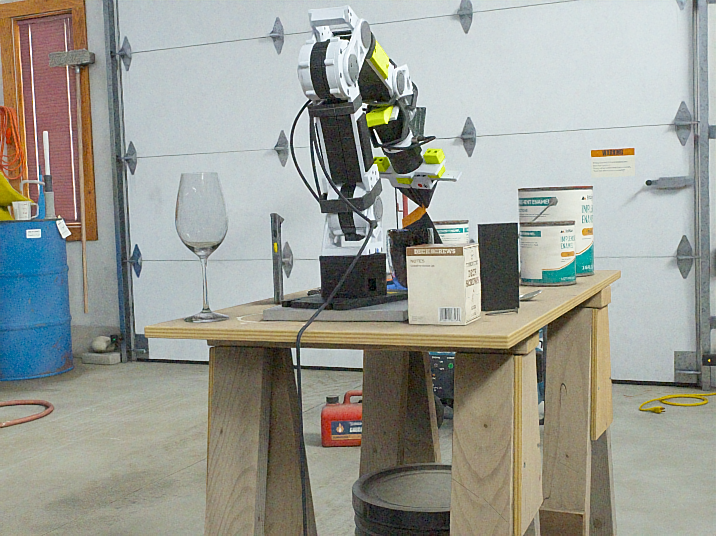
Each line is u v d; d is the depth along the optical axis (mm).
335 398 3551
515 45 4555
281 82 5091
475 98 4657
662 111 4302
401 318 1359
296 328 1330
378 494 1764
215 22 5230
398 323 1345
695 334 4320
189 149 5366
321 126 1437
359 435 3506
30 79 5923
